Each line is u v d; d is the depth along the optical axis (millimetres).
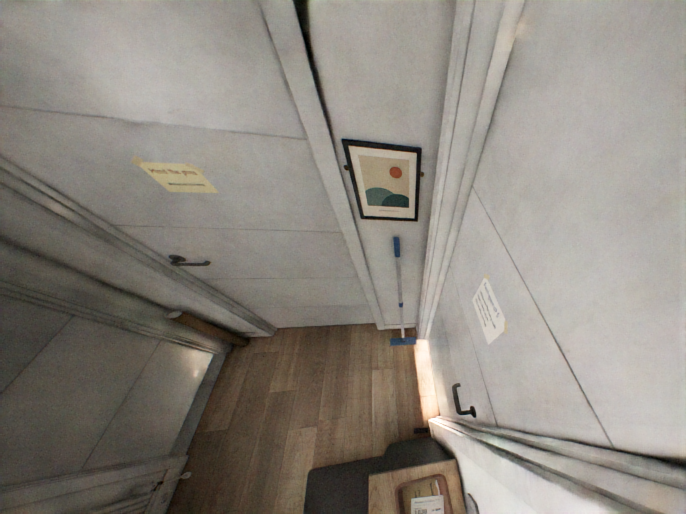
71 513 873
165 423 1311
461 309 861
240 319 1506
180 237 926
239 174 728
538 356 398
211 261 1076
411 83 531
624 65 218
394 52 482
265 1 397
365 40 462
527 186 387
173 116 578
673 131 186
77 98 528
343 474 1387
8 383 804
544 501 251
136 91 529
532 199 376
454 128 508
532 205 378
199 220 865
